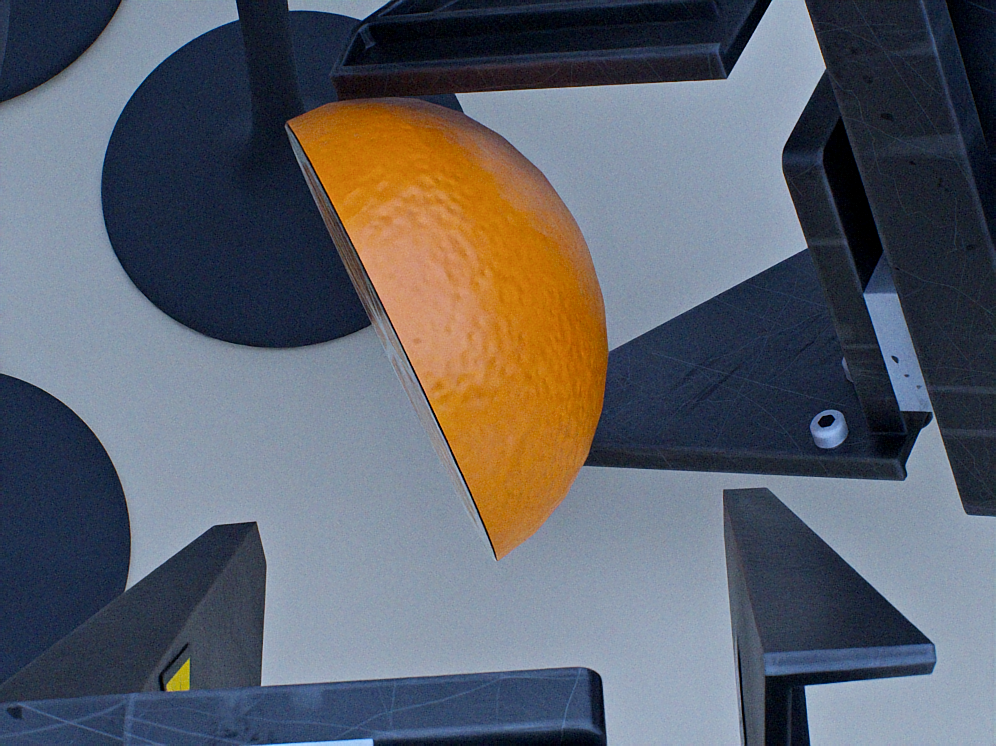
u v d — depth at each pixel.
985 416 0.382
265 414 0.477
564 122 0.509
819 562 0.309
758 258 0.492
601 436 0.428
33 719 0.270
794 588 0.295
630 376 0.437
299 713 0.262
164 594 0.320
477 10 0.390
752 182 0.501
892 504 0.464
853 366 0.393
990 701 0.444
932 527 0.461
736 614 0.336
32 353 0.486
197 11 0.526
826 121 0.375
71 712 0.270
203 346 0.485
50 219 0.501
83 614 0.453
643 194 0.500
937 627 0.451
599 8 0.376
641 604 0.455
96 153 0.509
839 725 0.442
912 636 0.269
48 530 0.461
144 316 0.489
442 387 0.373
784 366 0.422
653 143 0.506
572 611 0.455
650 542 0.461
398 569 0.460
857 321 0.386
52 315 0.490
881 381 0.392
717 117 0.509
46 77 0.516
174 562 0.340
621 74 0.369
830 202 0.373
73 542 0.460
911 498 0.464
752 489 0.359
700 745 0.441
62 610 0.453
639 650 0.451
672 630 0.453
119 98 0.516
